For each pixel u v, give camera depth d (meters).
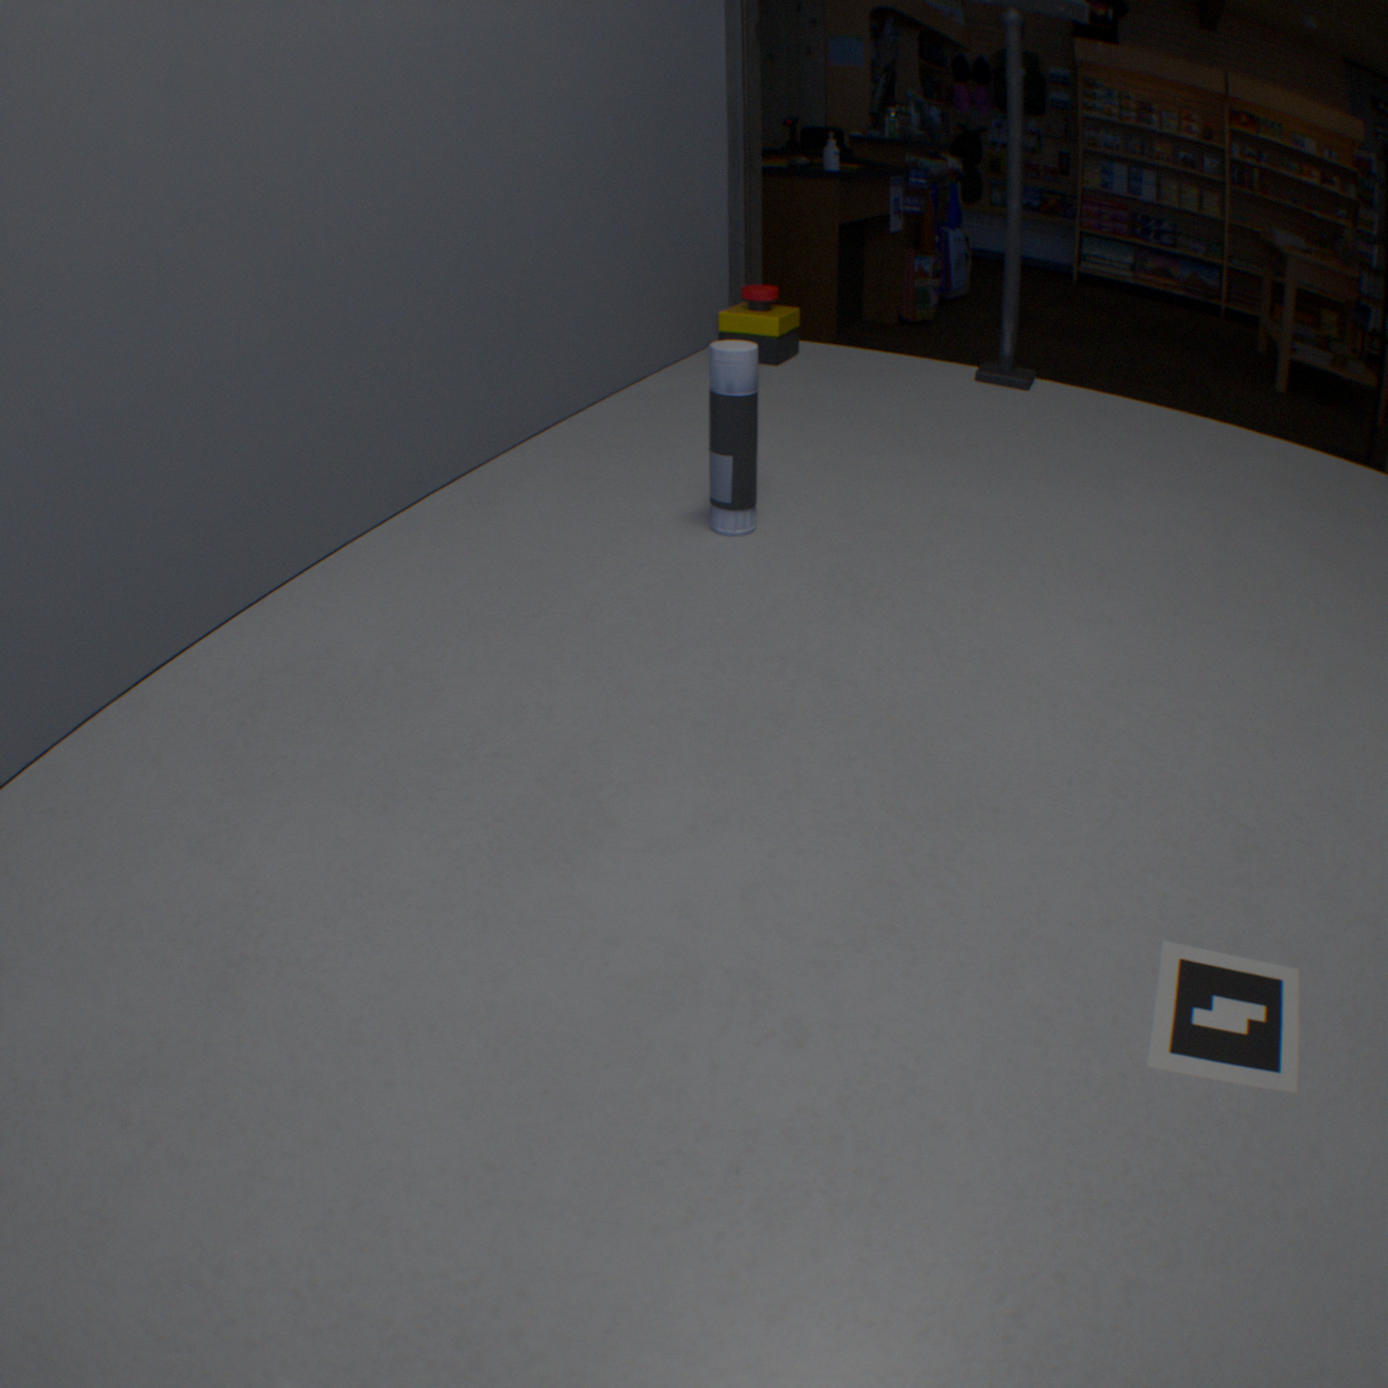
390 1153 0.278
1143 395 3.741
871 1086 0.299
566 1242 0.254
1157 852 0.383
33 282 0.367
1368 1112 0.254
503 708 0.484
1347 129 4.459
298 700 0.493
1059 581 0.592
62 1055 0.294
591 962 0.348
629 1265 0.247
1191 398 3.790
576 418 0.867
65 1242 0.227
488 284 0.714
